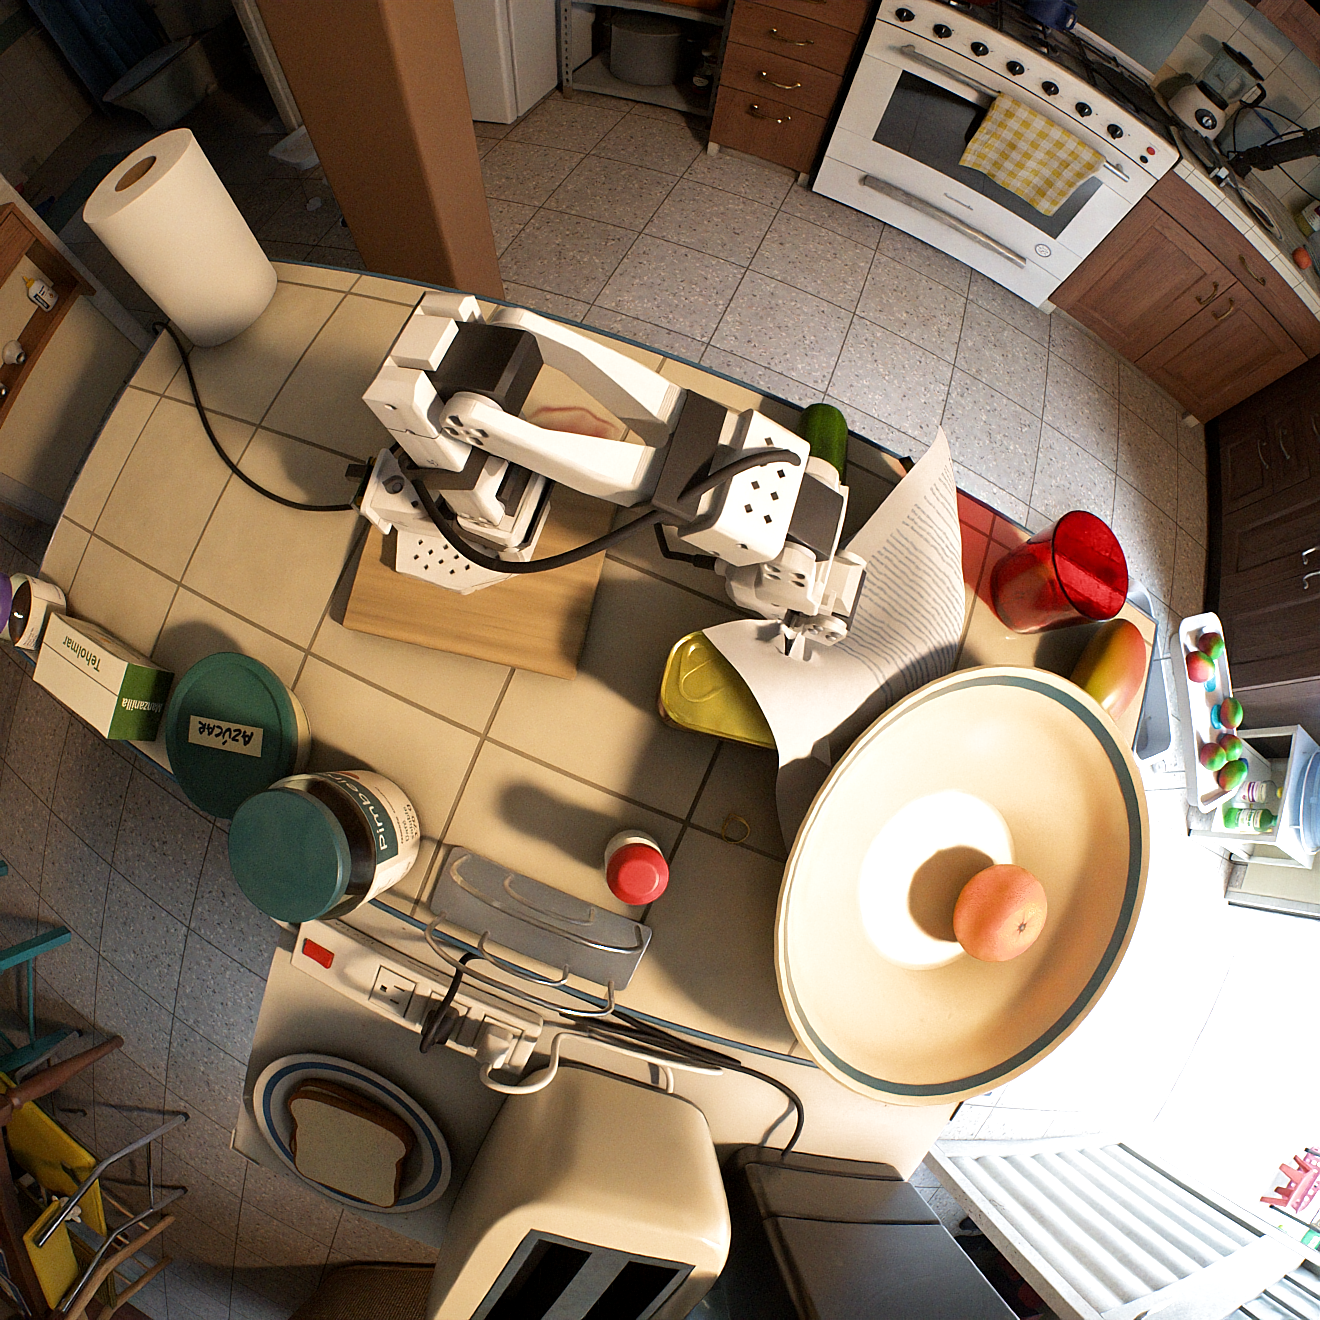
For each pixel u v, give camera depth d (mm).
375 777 425
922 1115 473
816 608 302
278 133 1543
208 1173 1182
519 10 1078
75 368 1132
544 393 500
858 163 1330
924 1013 432
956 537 432
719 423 247
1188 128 740
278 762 401
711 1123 467
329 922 453
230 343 496
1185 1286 400
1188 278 1050
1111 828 416
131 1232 1084
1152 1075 1341
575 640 463
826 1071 357
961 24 704
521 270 1504
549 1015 473
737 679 400
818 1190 395
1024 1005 414
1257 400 1237
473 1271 268
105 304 1105
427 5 390
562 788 469
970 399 1527
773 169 1585
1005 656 496
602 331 509
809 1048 359
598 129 1588
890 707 410
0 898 1228
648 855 387
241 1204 1176
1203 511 1556
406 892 455
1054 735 433
